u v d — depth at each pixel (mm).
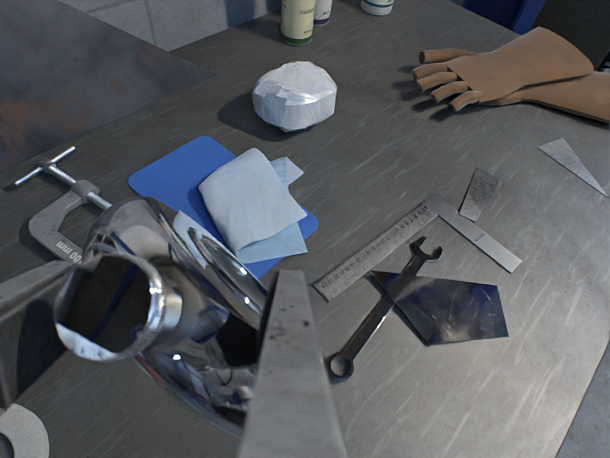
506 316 500
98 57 585
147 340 79
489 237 568
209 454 379
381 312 478
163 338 90
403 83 778
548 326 498
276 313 81
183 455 377
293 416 52
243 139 638
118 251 102
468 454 403
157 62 647
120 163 582
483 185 630
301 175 605
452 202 605
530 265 551
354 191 597
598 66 1785
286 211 553
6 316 79
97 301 79
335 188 597
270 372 61
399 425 412
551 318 505
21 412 374
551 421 430
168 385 96
